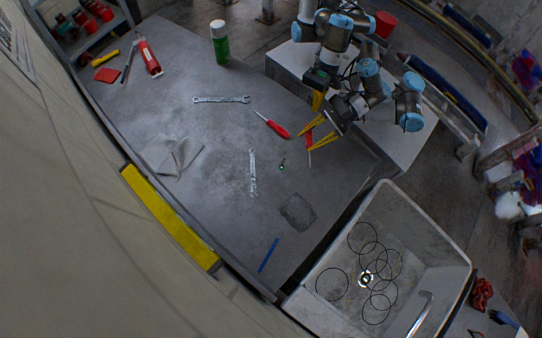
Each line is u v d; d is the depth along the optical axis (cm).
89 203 22.0
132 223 30.5
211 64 96.7
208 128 85.3
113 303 12.5
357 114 66.8
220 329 23.1
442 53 235.8
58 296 8.3
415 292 93.0
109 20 100.2
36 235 10.1
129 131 85.4
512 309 120.7
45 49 64.1
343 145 83.2
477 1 255.0
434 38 247.5
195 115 87.4
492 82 227.1
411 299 91.6
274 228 73.3
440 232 73.4
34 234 9.9
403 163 78.6
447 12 249.8
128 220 30.0
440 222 160.1
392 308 92.5
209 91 91.3
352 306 94.2
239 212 75.0
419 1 290.3
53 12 129.3
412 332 44.1
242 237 72.3
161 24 109.8
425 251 90.9
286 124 85.9
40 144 18.9
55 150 22.3
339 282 98.5
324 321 64.5
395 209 88.5
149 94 91.6
